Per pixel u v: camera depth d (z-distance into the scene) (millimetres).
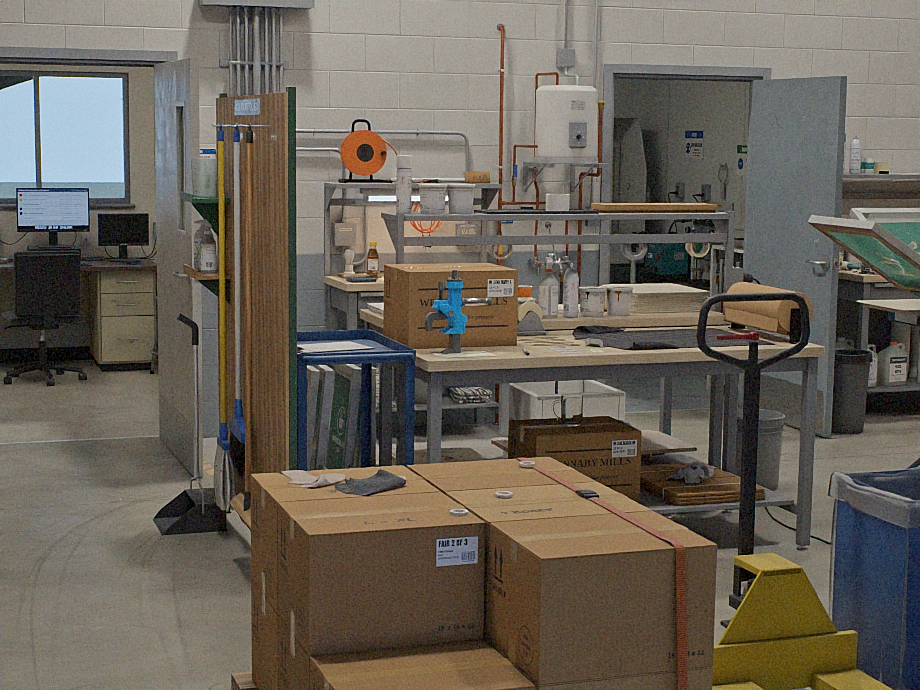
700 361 6349
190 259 7684
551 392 9472
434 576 4000
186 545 6583
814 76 9805
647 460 7419
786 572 4836
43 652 5225
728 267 7175
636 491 6551
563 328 6950
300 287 8931
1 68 11307
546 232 9368
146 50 8468
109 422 9291
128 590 5935
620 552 3754
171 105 8030
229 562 6334
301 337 6523
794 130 9236
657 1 9398
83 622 5546
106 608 5710
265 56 8635
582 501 4264
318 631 3919
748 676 4821
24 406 9784
